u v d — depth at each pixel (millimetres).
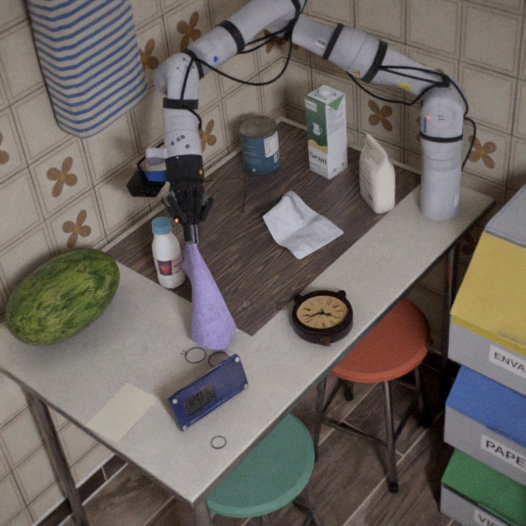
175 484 1773
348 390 2819
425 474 2636
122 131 2244
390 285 2114
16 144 2016
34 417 2392
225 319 1991
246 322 2070
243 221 2331
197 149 1891
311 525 2551
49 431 2295
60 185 2158
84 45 1892
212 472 1785
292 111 2705
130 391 1955
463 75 2229
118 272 2100
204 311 1958
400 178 2398
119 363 2018
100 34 1908
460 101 2066
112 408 1925
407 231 2245
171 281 2157
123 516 2630
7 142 1995
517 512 2321
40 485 2514
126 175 2312
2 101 1945
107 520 2626
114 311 2139
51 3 1794
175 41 2265
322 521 2434
